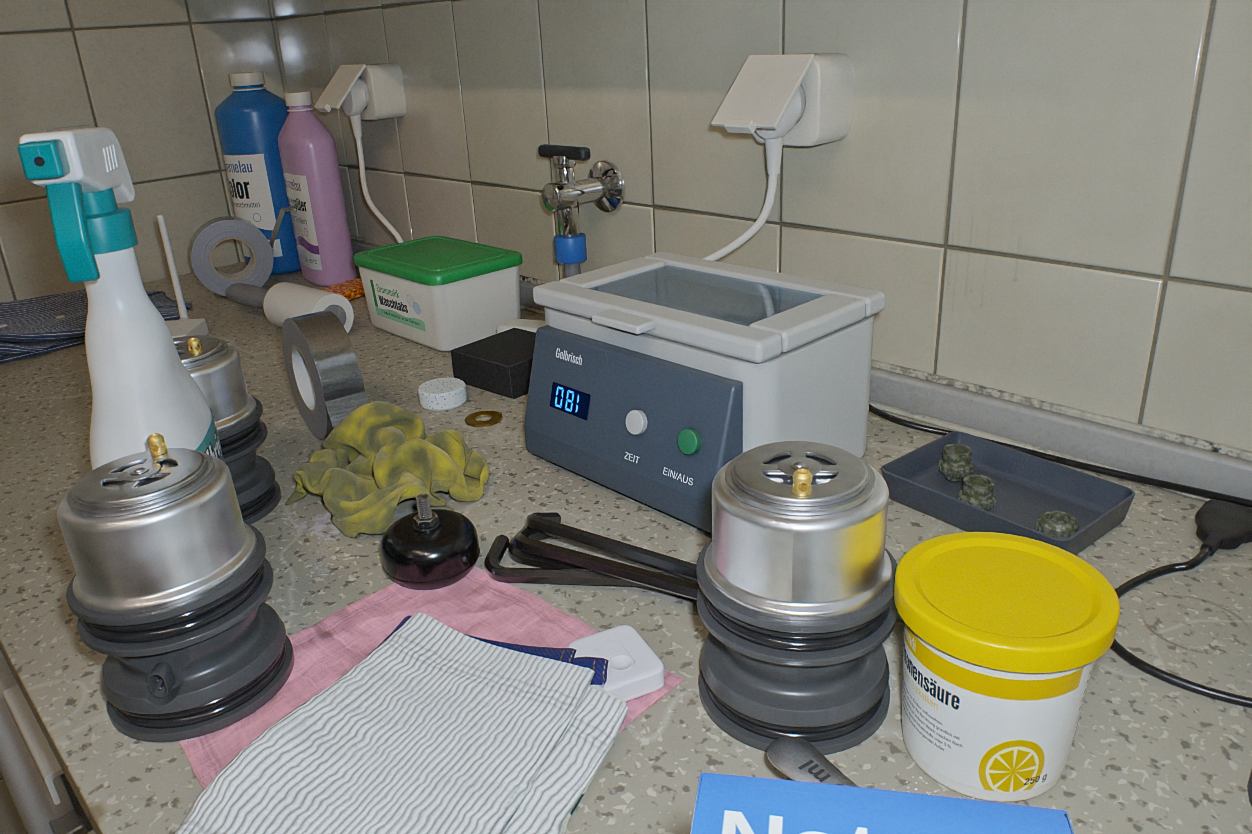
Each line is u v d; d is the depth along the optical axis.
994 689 0.345
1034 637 0.338
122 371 0.469
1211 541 0.521
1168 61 0.540
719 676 0.417
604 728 0.406
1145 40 0.546
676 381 0.569
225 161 1.247
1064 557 0.382
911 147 0.677
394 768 0.382
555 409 0.651
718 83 0.788
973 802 0.210
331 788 0.371
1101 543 0.545
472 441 0.730
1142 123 0.561
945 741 0.369
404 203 1.223
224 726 0.432
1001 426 0.677
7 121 1.145
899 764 0.394
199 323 1.024
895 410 0.735
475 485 0.649
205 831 0.350
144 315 0.480
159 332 0.486
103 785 0.404
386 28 1.129
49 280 1.224
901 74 0.666
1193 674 0.435
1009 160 0.628
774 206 0.785
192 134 1.303
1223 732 0.399
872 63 0.679
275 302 1.010
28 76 1.149
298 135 1.142
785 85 0.660
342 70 1.129
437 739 0.397
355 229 1.345
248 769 0.368
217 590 0.415
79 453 0.748
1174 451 0.592
